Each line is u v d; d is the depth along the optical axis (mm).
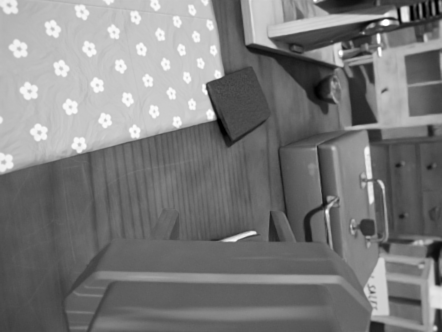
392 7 425
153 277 125
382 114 2954
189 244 143
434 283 2711
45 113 236
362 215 540
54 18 243
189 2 364
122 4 293
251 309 112
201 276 125
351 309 128
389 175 2911
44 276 231
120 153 287
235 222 415
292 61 567
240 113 406
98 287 125
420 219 2814
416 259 2586
